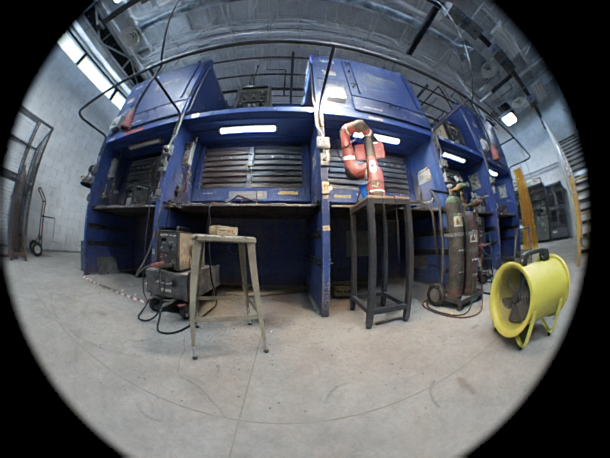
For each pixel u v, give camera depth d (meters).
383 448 0.118
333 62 1.635
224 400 0.336
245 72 4.285
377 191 1.180
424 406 0.216
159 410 0.189
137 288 1.276
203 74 1.537
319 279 1.343
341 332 0.904
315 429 0.238
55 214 1.306
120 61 1.924
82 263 1.129
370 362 0.560
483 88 2.597
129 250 1.960
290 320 1.125
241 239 0.765
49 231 1.116
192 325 0.584
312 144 1.775
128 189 1.551
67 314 0.314
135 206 1.324
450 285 0.941
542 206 1.715
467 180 2.040
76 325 0.304
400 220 2.335
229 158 1.930
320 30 2.368
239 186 1.880
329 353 0.685
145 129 1.358
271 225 2.282
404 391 0.323
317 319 1.135
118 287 1.116
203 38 2.228
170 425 0.152
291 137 1.866
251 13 2.185
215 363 0.545
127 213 1.665
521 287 0.296
